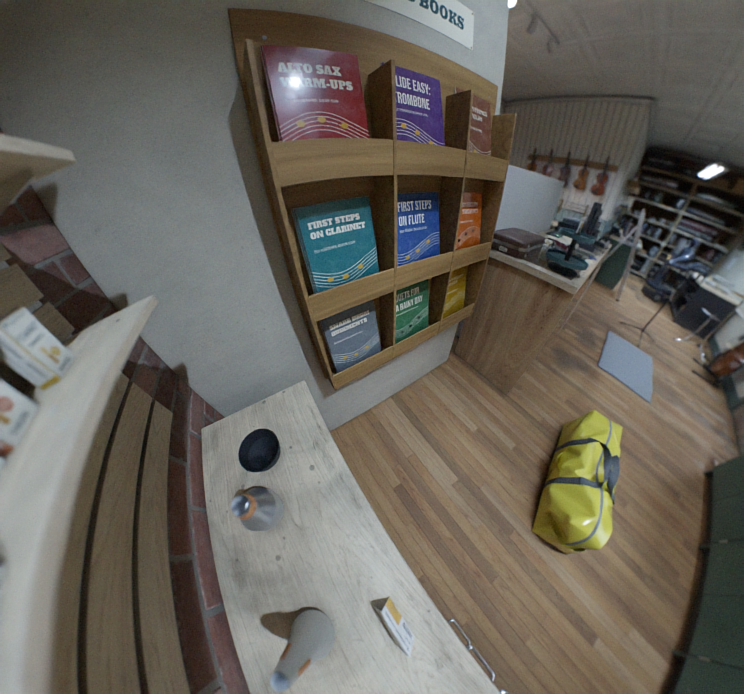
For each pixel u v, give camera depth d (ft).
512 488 2.966
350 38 0.865
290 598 0.798
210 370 1.943
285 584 0.858
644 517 1.862
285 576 0.895
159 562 0.567
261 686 0.400
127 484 0.667
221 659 0.443
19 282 0.376
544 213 4.721
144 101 0.593
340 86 1.042
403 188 1.943
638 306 6.944
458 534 2.572
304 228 1.617
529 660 1.035
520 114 7.180
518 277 3.201
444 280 2.842
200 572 0.776
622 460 2.747
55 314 0.561
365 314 2.648
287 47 0.753
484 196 2.564
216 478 1.361
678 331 5.309
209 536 1.050
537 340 3.304
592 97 4.292
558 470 2.609
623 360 4.671
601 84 3.393
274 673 0.323
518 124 7.573
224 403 2.279
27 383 0.361
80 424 0.278
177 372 1.717
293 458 1.532
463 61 1.287
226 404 2.306
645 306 6.925
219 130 0.941
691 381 3.505
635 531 1.775
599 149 5.321
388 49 1.007
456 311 3.742
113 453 0.676
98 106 0.456
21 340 0.268
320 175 1.231
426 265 2.361
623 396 3.816
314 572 0.926
